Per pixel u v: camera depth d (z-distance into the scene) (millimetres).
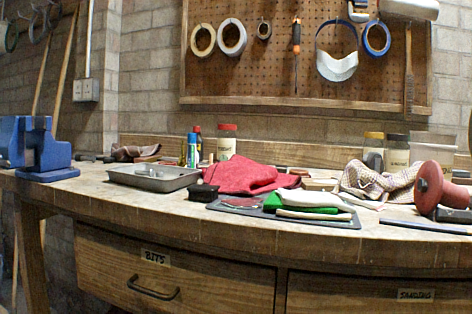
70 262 1394
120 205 458
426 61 796
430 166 406
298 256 370
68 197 502
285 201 411
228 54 972
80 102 1161
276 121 1000
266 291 425
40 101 1405
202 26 1010
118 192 520
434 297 341
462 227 340
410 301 353
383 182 505
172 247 484
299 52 902
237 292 440
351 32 874
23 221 642
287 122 988
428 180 406
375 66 856
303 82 937
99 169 751
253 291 431
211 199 482
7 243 1647
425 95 805
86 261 546
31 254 665
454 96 789
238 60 1004
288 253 374
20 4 1461
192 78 1063
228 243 400
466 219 348
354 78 882
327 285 394
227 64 1017
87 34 1104
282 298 425
